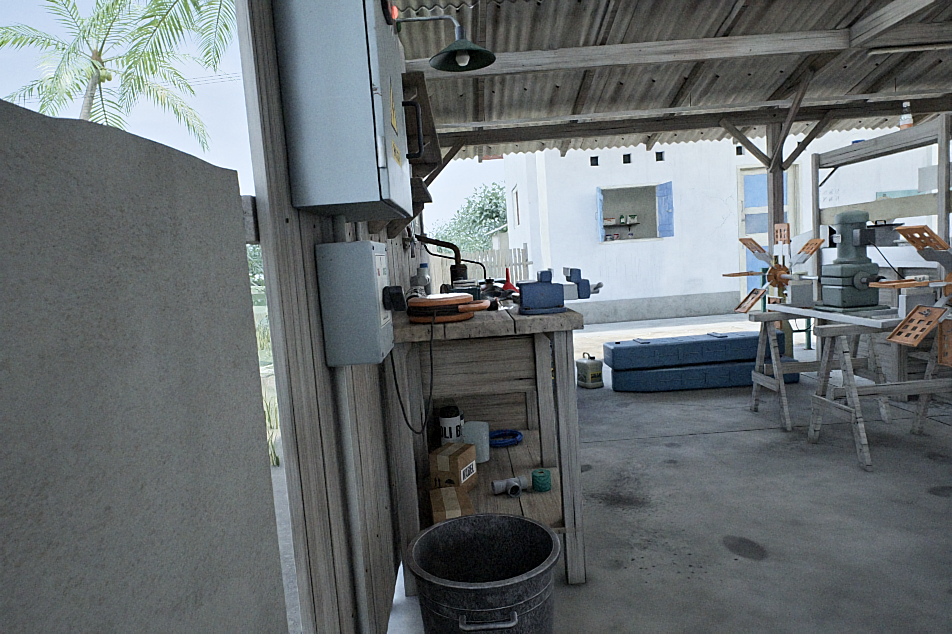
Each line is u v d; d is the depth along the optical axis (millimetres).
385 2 1108
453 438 2663
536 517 1978
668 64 4104
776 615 1680
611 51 3650
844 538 2073
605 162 8266
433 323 1794
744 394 4075
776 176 4666
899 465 2671
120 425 520
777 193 4679
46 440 429
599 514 2400
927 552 1946
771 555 1997
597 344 6659
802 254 3755
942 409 3429
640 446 3176
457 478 2162
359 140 1016
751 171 8409
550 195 8300
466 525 1479
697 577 1899
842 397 2811
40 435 423
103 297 508
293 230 1027
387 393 1843
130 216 559
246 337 828
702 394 4157
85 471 469
